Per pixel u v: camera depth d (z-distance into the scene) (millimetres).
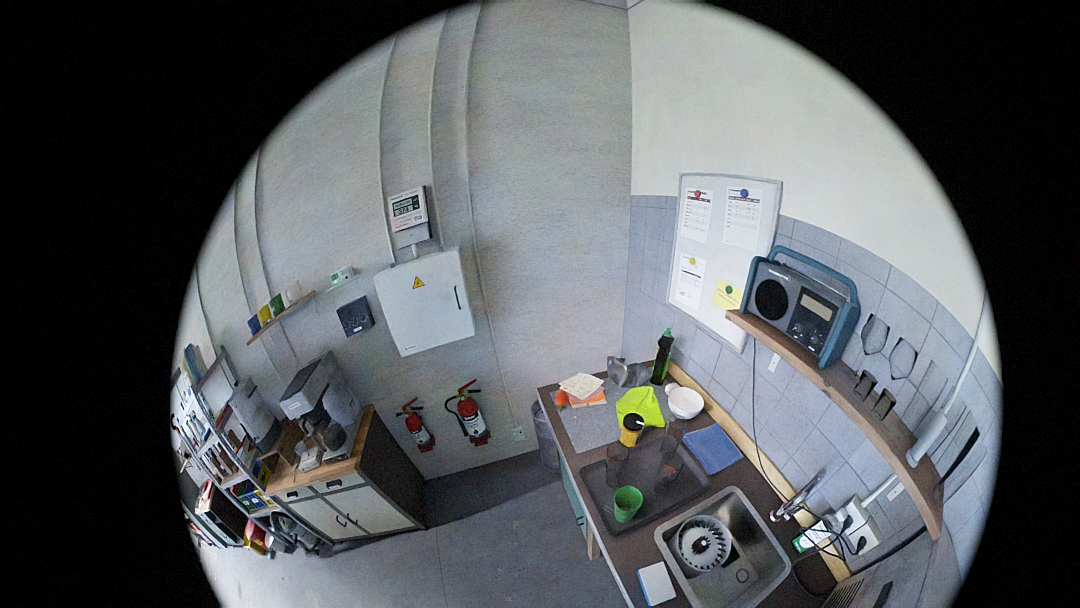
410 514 1288
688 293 930
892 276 214
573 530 1541
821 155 210
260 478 678
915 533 180
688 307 959
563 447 901
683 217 782
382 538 1341
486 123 562
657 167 775
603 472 821
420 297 886
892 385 294
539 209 948
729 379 880
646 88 504
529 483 1796
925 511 118
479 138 607
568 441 921
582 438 929
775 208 435
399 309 870
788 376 625
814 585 446
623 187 985
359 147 350
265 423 609
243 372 500
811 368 387
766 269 442
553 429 963
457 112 466
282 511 753
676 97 443
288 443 781
